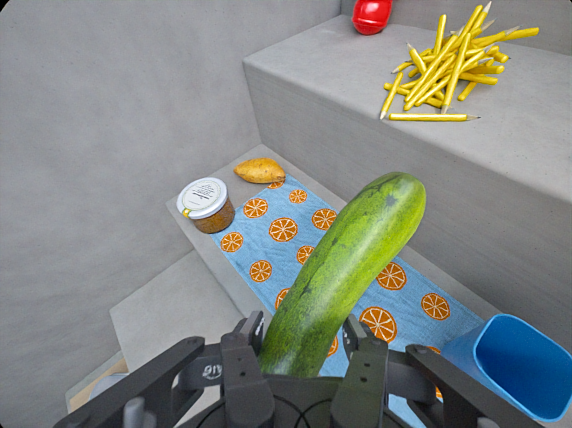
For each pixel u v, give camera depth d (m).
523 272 0.237
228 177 0.490
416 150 0.248
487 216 0.231
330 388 0.078
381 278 0.331
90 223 0.401
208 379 0.104
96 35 0.277
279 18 0.407
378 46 0.365
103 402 0.070
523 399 0.199
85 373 0.621
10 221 0.327
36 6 0.236
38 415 0.596
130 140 0.366
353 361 0.084
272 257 0.369
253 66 0.386
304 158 0.438
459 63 0.235
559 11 0.272
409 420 0.242
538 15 0.288
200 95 0.396
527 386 0.206
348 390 0.066
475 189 0.224
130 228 0.457
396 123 0.250
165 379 0.085
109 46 0.290
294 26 0.433
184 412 0.095
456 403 0.076
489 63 0.239
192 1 0.317
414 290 0.317
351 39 0.394
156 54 0.324
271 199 0.440
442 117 0.236
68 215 0.371
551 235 0.198
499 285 0.269
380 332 0.292
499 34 0.245
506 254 0.240
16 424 0.560
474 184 0.222
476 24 0.249
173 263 0.596
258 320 0.140
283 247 0.378
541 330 0.263
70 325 0.498
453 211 0.258
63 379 0.580
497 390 0.178
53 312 0.454
